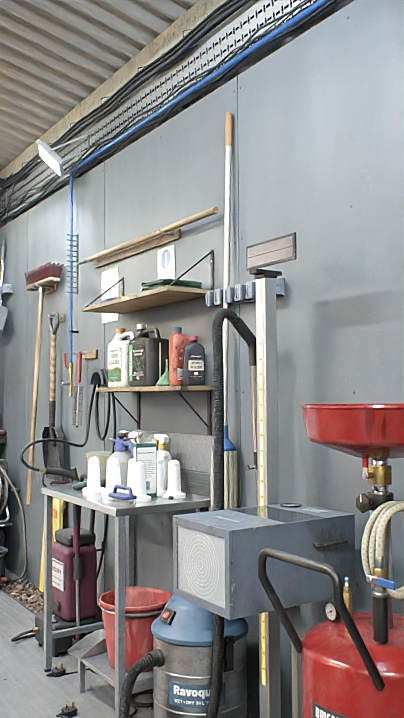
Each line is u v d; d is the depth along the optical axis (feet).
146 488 9.429
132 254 11.562
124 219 11.952
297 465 8.130
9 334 16.903
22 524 15.850
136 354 10.372
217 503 7.942
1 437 16.849
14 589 14.746
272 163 8.635
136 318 11.513
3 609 13.527
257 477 8.417
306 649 5.612
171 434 10.485
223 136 9.535
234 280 9.251
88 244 13.165
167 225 10.739
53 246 14.641
